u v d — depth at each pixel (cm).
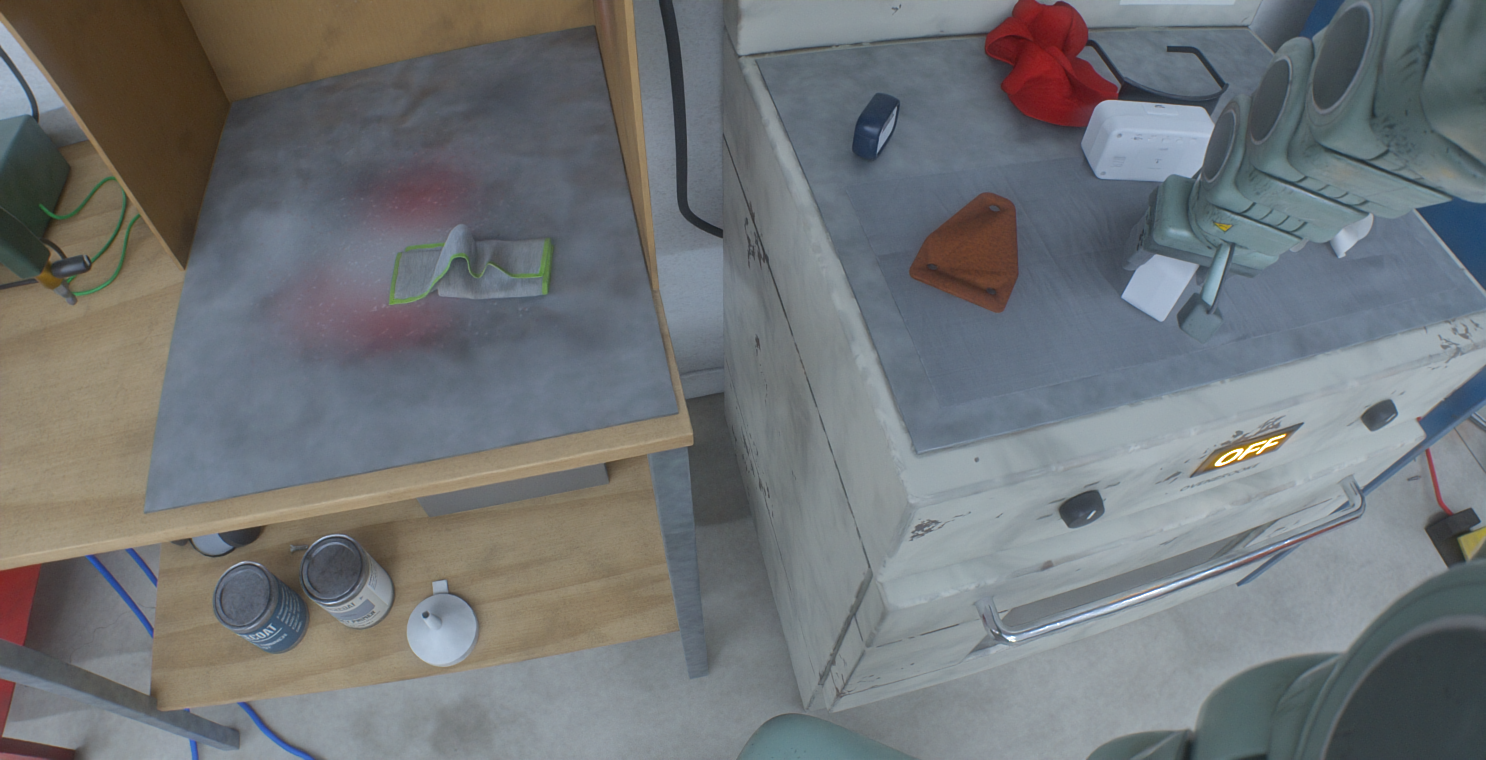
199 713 131.5
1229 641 143.4
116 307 71.9
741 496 161.0
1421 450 102.8
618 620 119.8
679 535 86.8
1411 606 14.3
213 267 74.4
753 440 135.0
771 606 148.7
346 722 133.3
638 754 133.1
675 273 141.3
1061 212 77.2
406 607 119.6
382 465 62.7
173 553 122.0
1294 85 35.4
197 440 63.3
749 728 136.1
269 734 129.6
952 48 92.2
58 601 141.3
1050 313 70.1
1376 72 27.3
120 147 63.5
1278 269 74.1
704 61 107.1
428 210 78.3
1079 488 67.3
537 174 81.2
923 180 79.0
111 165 62.0
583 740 134.1
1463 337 70.6
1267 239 48.1
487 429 64.8
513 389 66.9
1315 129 32.0
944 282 71.2
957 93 87.2
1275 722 18.0
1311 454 83.3
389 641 116.4
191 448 62.9
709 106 113.6
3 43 75.3
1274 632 143.9
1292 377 67.4
